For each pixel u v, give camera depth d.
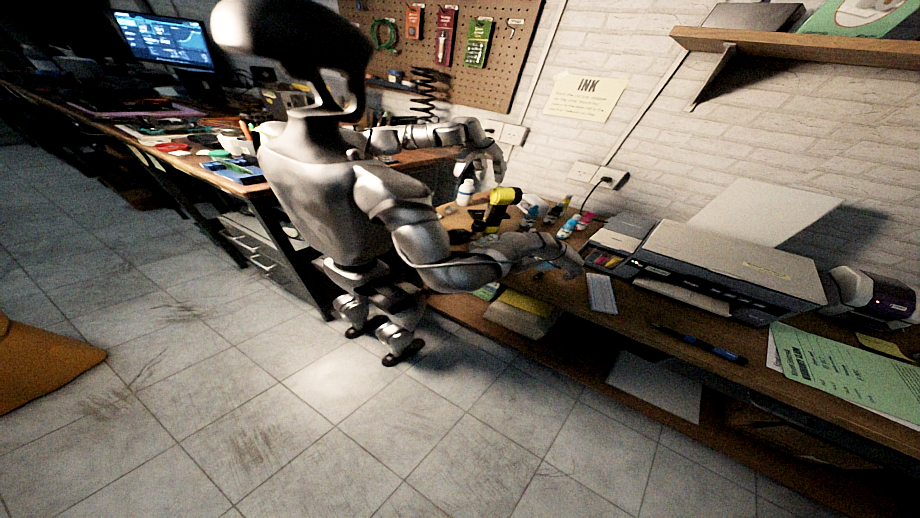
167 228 1.720
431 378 1.108
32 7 2.109
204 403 0.943
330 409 0.972
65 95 1.004
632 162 0.900
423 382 1.091
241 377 1.028
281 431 0.901
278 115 1.051
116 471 0.778
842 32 0.456
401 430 0.943
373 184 0.335
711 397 0.995
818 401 0.496
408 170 0.924
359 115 0.366
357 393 1.027
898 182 0.647
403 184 0.354
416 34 0.921
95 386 0.948
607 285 0.696
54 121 1.883
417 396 1.043
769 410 0.549
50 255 1.423
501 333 1.127
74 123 0.910
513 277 0.692
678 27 0.505
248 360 1.084
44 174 2.099
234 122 1.028
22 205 1.747
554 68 0.830
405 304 0.672
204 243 1.641
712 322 0.638
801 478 0.810
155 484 0.765
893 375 0.563
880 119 0.598
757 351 0.579
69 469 0.770
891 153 0.622
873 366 0.577
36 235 1.535
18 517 0.688
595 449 0.962
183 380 0.996
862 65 0.552
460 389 1.084
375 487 0.812
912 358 0.614
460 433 0.956
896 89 0.563
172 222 1.778
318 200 0.385
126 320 1.167
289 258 0.834
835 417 0.479
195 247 1.602
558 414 1.047
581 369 1.030
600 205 1.057
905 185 0.644
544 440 0.967
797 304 0.549
